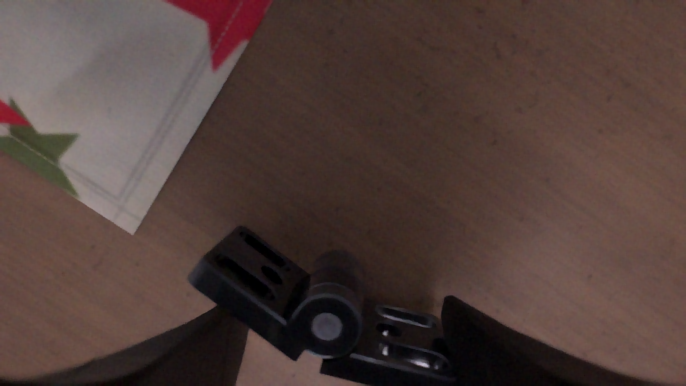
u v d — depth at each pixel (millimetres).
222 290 122
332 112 151
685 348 157
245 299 122
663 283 153
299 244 160
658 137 145
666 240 151
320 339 123
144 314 169
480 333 108
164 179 159
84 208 164
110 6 150
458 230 155
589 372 76
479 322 111
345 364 123
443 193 153
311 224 159
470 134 149
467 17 143
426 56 146
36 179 163
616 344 158
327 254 154
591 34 141
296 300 137
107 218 163
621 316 156
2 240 168
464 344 121
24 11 152
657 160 146
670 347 157
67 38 152
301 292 143
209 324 108
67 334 173
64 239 166
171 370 86
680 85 142
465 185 152
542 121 147
